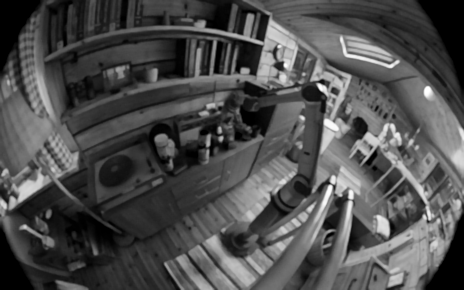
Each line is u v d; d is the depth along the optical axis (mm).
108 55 393
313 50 1653
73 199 402
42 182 244
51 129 219
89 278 384
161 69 663
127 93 457
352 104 3491
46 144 213
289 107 1262
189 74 650
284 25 965
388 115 2419
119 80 479
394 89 1636
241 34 674
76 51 239
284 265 68
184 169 776
